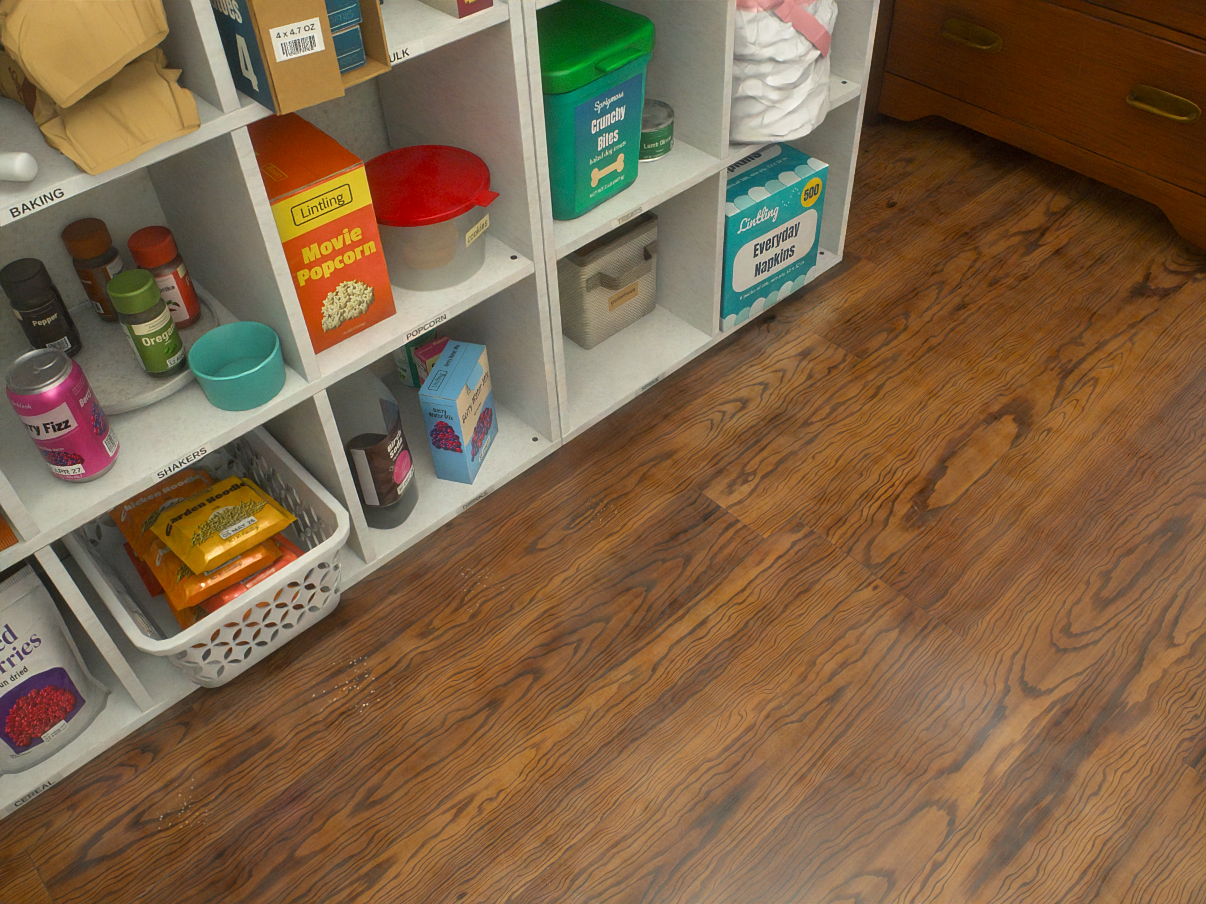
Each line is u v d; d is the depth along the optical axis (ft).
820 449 4.565
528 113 3.472
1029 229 5.714
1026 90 5.650
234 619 3.523
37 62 2.307
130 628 3.379
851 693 3.701
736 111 4.337
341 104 4.075
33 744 3.437
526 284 4.007
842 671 3.767
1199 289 5.292
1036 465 4.454
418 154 3.798
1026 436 4.580
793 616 3.945
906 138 6.455
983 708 3.638
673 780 3.490
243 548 3.655
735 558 4.152
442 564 4.179
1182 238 5.617
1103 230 5.689
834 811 3.391
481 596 4.060
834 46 4.805
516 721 3.667
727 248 4.719
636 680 3.770
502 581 4.109
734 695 3.713
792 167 4.870
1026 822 3.337
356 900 3.233
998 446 4.542
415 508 4.329
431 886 3.259
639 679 3.773
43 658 3.344
